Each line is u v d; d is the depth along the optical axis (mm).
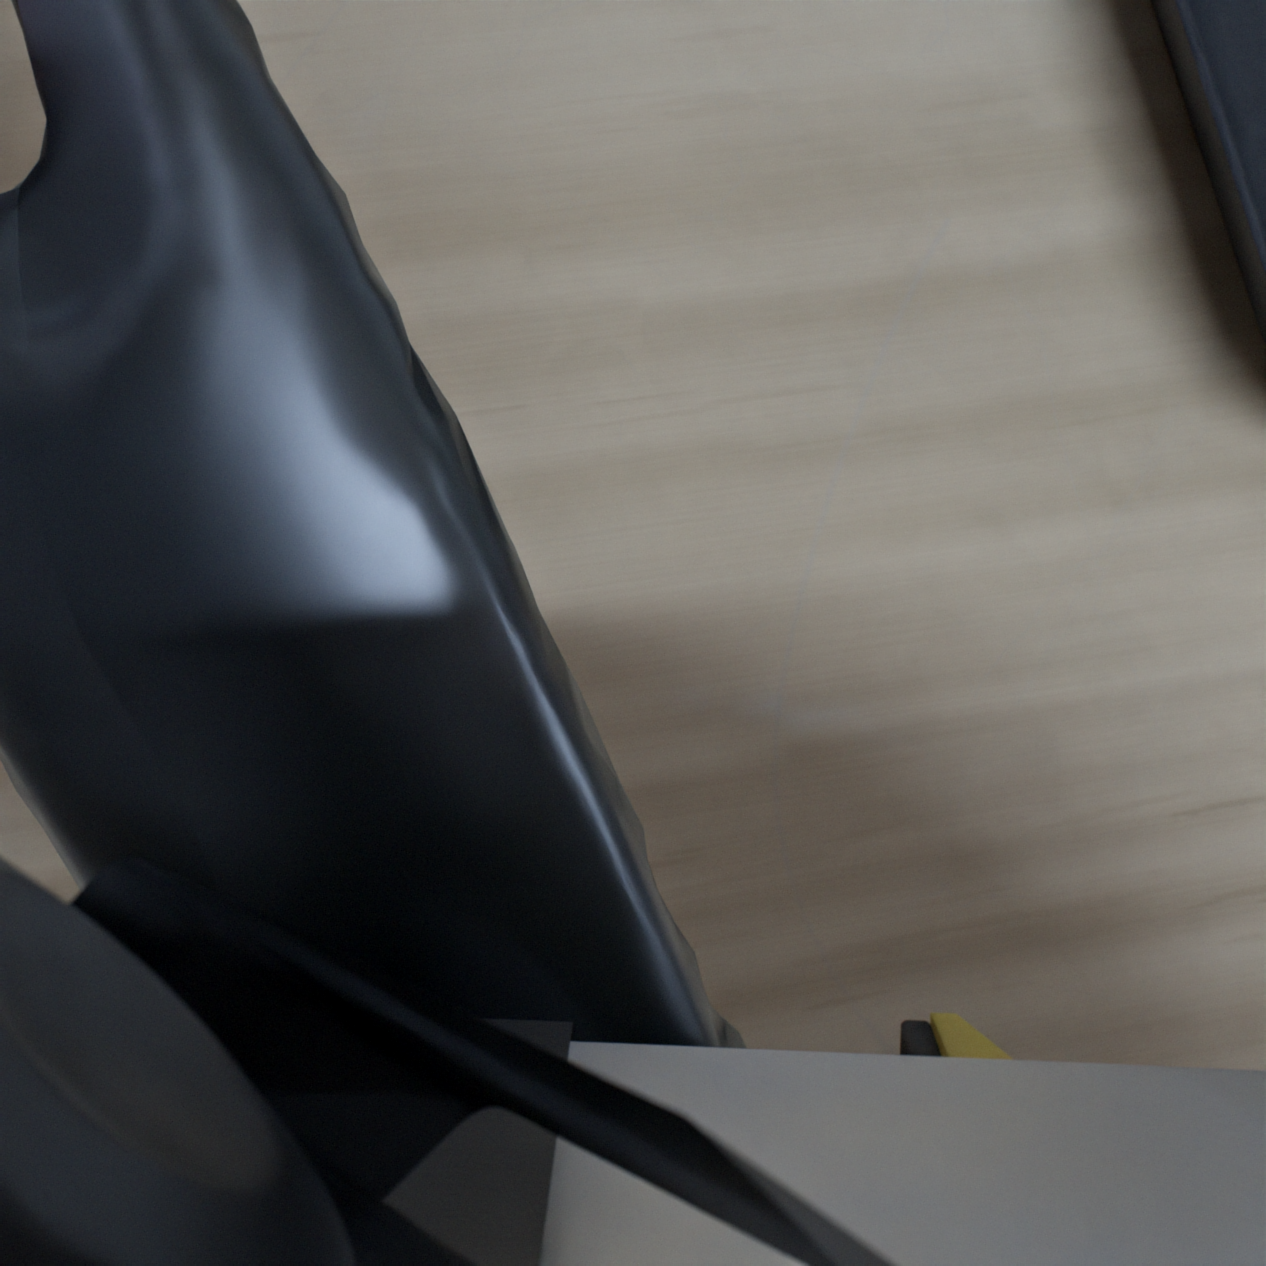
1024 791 289
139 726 140
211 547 137
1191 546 297
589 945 147
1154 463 298
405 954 147
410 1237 52
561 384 285
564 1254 106
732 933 281
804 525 288
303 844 143
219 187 134
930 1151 117
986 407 295
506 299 285
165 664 139
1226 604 297
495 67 288
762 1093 125
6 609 138
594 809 145
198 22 133
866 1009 282
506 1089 56
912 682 288
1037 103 301
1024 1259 106
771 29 295
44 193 136
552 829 145
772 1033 280
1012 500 294
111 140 134
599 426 285
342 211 139
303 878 143
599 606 283
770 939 281
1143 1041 288
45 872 267
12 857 267
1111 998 288
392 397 137
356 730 141
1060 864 289
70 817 142
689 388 288
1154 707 294
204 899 56
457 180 286
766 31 295
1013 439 295
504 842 144
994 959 286
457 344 283
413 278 283
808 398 290
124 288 134
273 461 137
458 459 141
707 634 285
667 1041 150
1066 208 300
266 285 135
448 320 284
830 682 287
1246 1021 291
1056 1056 286
